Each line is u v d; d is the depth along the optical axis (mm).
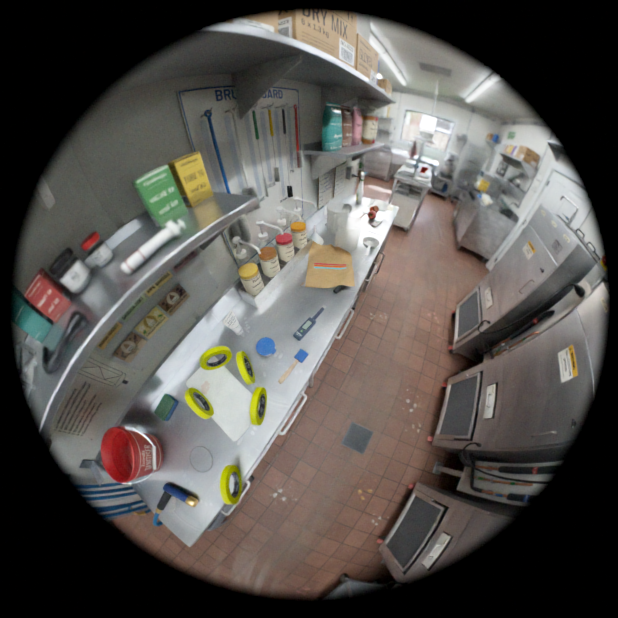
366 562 536
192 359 667
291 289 876
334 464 1072
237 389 602
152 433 477
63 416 203
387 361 1536
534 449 282
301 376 637
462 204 2691
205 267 604
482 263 2370
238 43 113
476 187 2331
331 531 751
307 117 630
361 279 910
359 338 1678
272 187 698
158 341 526
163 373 565
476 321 1207
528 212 1340
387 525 739
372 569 477
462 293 1988
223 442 494
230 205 349
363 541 674
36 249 119
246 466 452
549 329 471
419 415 1241
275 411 564
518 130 1212
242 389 602
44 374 112
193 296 606
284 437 1196
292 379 631
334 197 1320
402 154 3544
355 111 708
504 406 587
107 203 242
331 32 166
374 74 444
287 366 659
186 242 274
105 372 355
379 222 1220
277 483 988
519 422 441
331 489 960
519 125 1127
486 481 479
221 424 526
